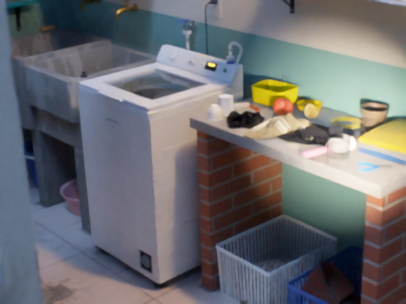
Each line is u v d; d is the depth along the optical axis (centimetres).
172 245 354.8
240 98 358.4
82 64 431.9
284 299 336.5
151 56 418.3
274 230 369.0
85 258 389.5
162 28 408.5
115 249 378.6
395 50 299.8
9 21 457.4
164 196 343.0
